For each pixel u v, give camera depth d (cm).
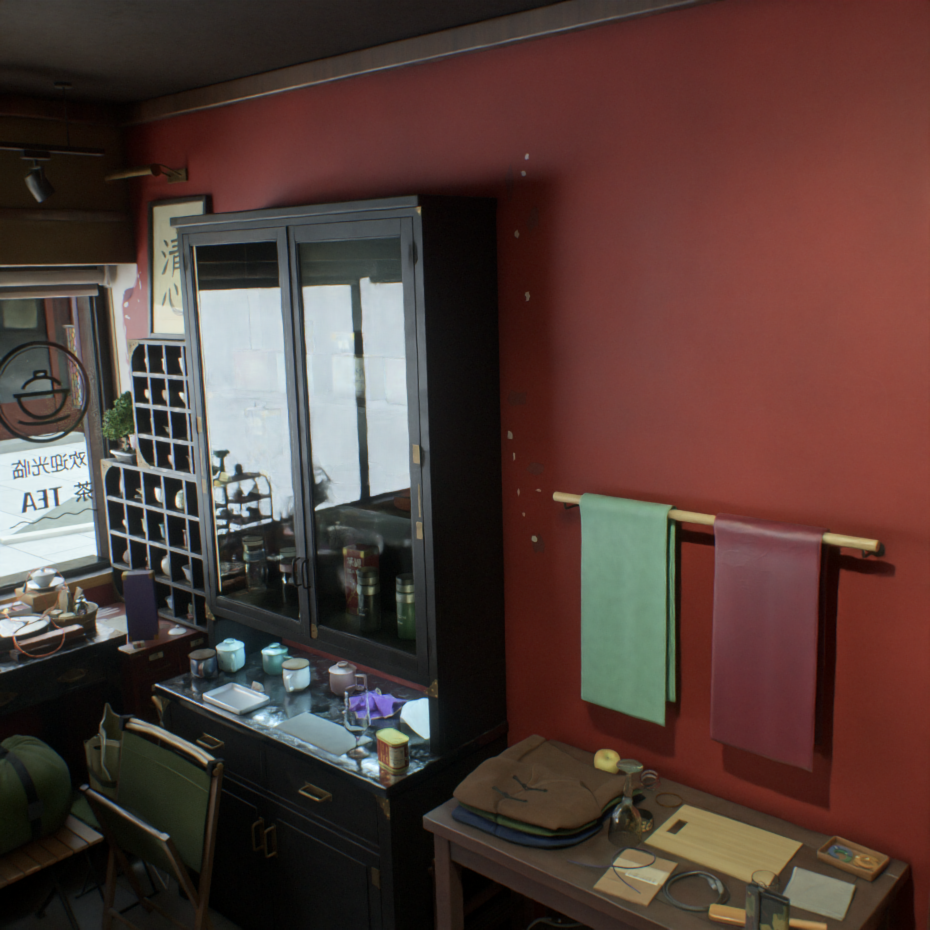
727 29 226.3
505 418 287.0
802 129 218.8
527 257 272.9
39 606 382.0
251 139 341.1
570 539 278.5
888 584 222.2
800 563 224.2
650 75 240.4
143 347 394.6
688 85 234.5
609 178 252.3
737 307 235.3
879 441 218.6
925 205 204.9
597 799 247.8
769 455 235.9
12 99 353.2
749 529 230.4
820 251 220.4
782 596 227.6
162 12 248.8
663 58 237.6
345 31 273.7
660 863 230.2
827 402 224.8
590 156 254.9
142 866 372.9
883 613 224.0
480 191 279.9
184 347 366.9
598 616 262.6
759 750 238.3
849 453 223.3
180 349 379.6
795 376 228.7
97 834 314.9
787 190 223.1
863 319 216.7
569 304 266.3
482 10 255.5
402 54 284.8
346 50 297.3
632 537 252.1
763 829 243.7
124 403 401.5
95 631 369.7
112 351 421.4
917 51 201.3
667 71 237.4
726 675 240.6
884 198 209.9
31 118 360.9
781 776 247.2
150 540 404.2
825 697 236.3
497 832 242.6
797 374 228.3
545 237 267.9
